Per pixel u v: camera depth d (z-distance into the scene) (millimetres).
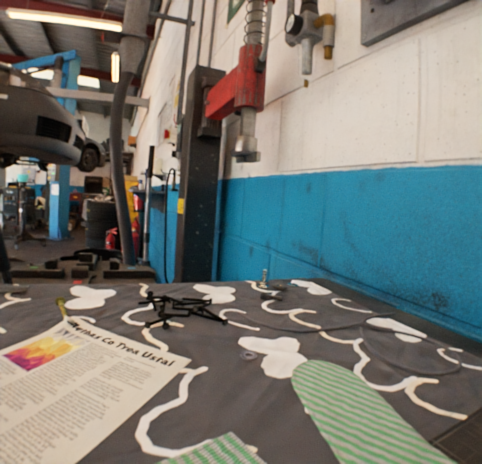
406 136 448
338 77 601
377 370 250
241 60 729
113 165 1868
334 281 607
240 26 1136
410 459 143
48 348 240
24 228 4531
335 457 151
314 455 153
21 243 4760
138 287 438
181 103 1893
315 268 674
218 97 916
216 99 934
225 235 1215
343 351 287
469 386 215
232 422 180
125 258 1968
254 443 162
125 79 1803
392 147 476
